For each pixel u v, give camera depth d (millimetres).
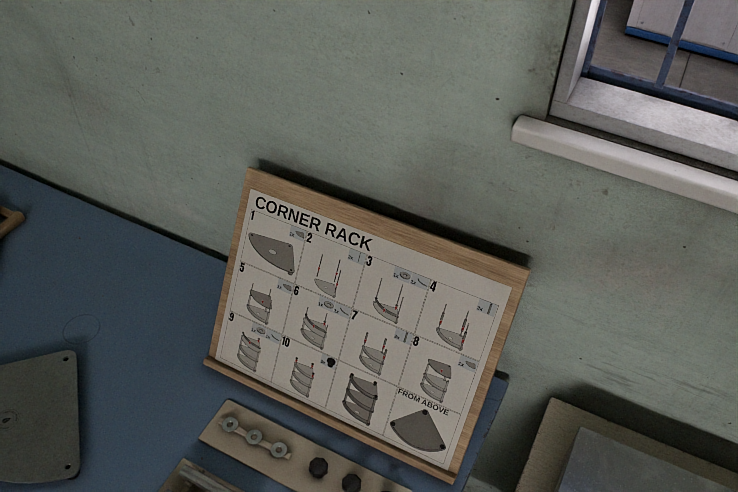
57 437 1000
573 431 1032
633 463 899
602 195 800
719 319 839
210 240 1299
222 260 1328
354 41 823
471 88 788
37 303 1204
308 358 1035
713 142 711
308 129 965
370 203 1007
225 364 1099
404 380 978
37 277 1247
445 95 813
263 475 988
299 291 1020
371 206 1011
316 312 1015
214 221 1247
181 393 1081
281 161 1040
